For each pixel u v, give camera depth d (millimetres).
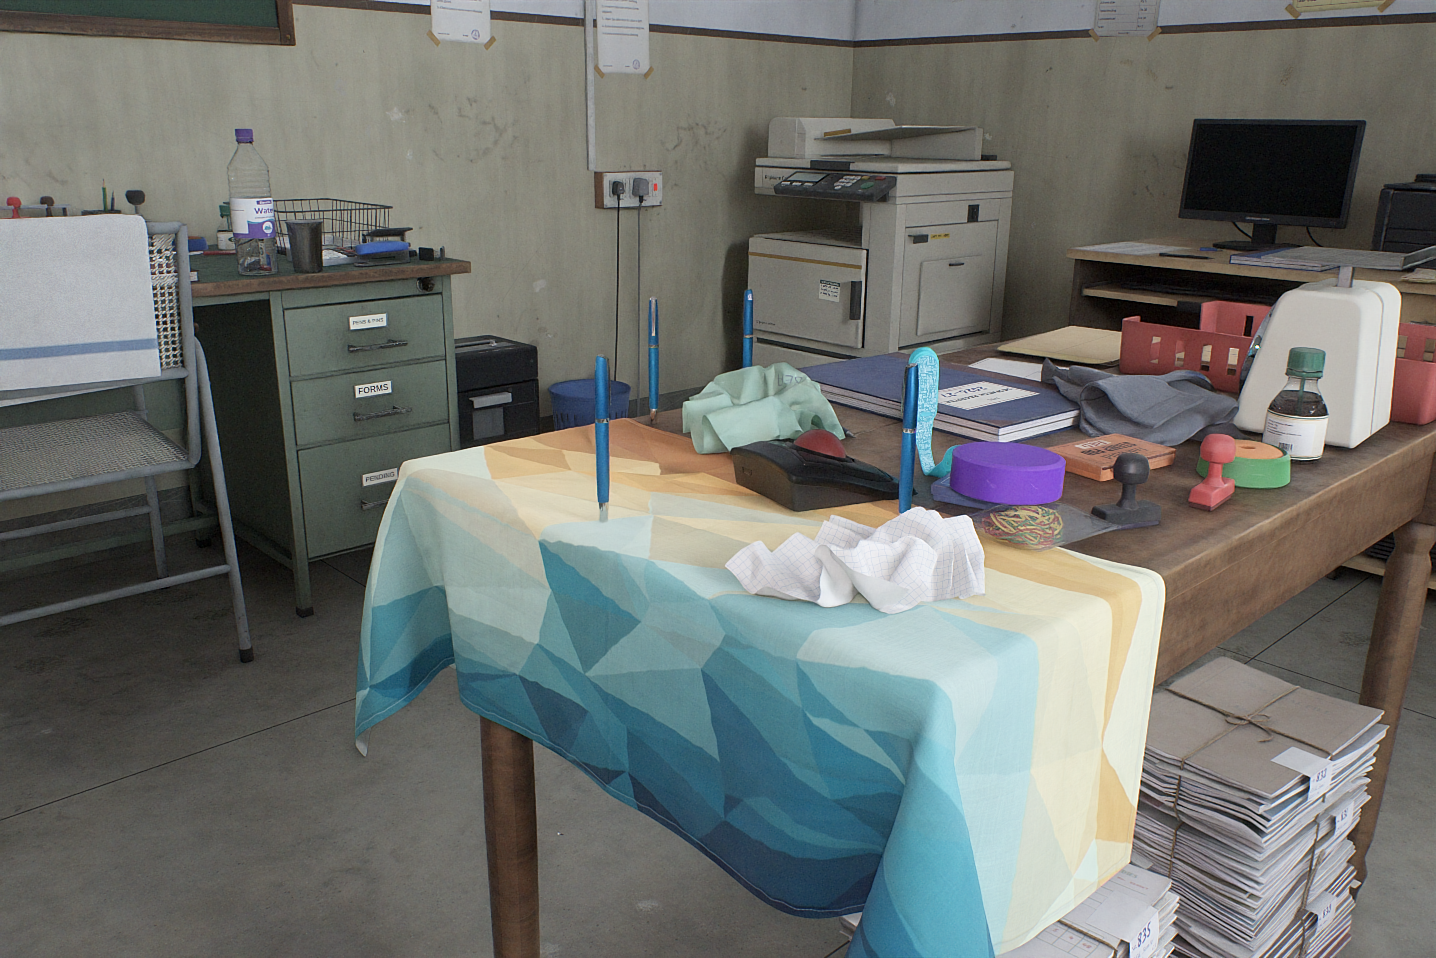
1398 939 1616
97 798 1906
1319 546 1233
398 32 3143
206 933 1596
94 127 2692
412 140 3240
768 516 967
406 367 2639
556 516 955
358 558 2953
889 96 4300
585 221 3707
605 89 3647
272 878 1713
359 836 1815
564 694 962
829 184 3550
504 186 3475
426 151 3277
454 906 1657
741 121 4070
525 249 3575
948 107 4126
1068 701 783
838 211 4523
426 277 2604
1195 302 2986
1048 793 791
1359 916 1662
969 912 673
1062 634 760
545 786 1958
